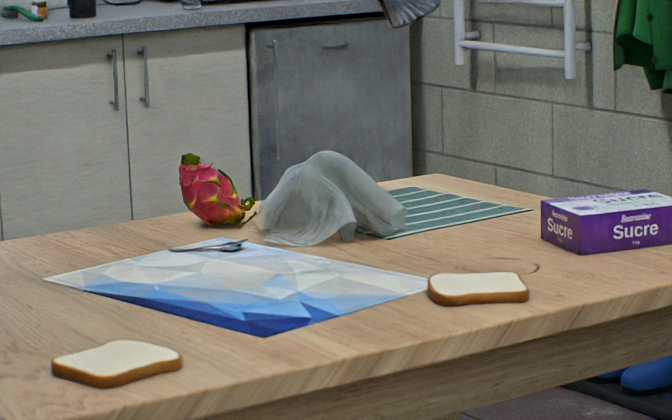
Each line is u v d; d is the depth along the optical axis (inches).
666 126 158.65
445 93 188.97
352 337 68.18
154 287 77.69
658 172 160.58
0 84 162.17
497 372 72.11
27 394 61.53
